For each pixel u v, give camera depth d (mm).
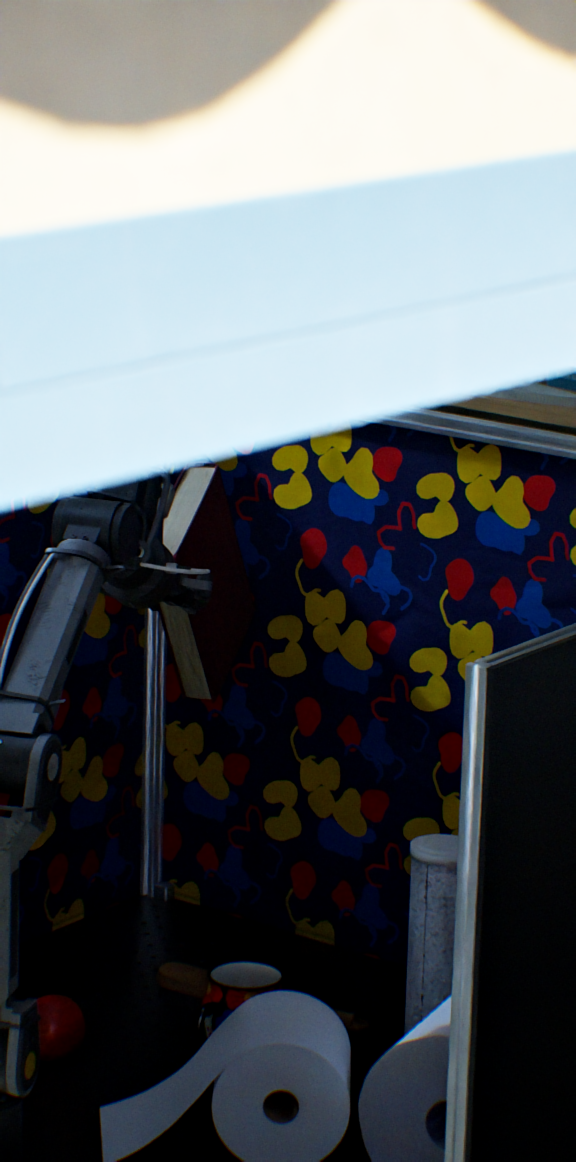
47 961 3679
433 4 704
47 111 613
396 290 700
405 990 3627
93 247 621
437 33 707
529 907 2686
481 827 2609
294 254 670
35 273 609
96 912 3833
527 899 2681
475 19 717
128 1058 3422
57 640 3118
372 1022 3535
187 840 3858
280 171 672
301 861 3759
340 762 3697
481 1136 2689
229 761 3796
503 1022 2685
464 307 722
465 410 4381
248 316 662
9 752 3047
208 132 652
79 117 620
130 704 3815
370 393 700
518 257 735
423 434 3541
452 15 710
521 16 731
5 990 3065
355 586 3637
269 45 662
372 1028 3519
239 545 3725
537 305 744
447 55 712
